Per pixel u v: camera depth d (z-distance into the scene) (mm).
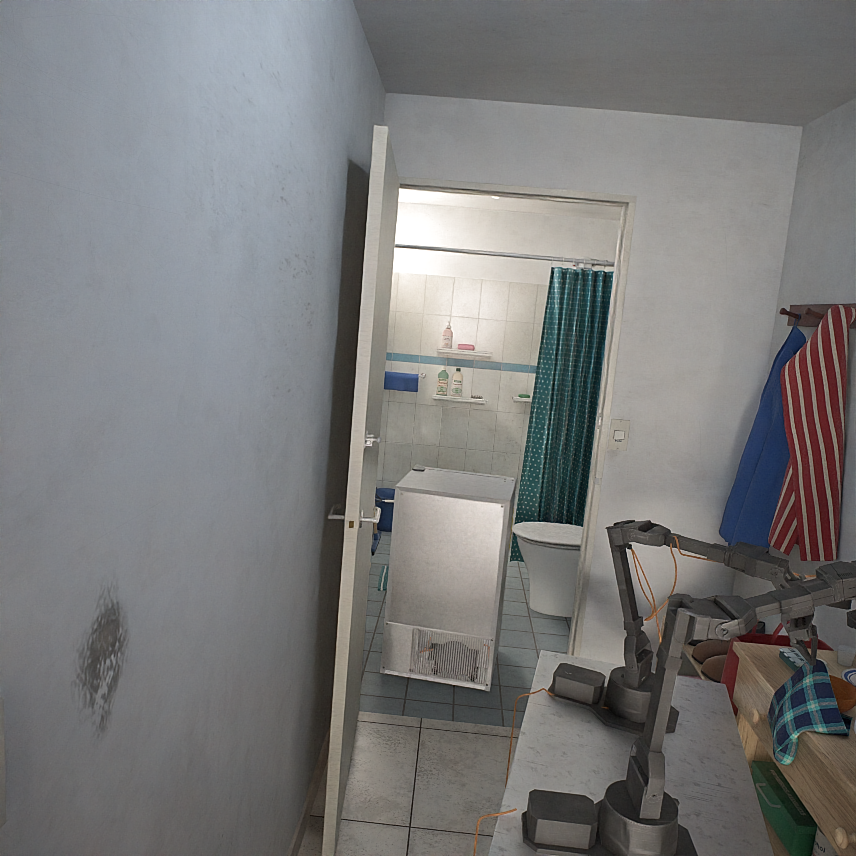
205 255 974
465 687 3208
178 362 916
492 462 5524
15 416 583
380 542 5085
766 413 2420
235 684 1323
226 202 1037
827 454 2036
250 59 1079
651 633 2836
